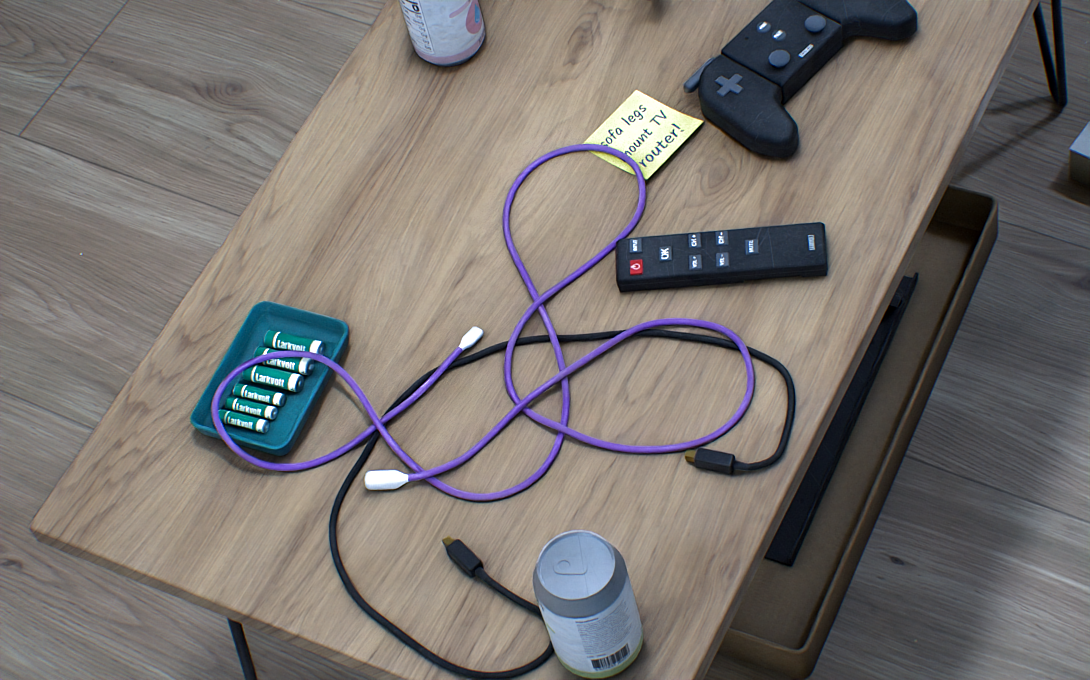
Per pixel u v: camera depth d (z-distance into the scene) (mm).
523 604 1685
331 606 1719
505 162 1946
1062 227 2366
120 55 2730
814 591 2162
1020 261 2349
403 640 1688
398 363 1840
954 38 1946
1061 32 2315
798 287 1821
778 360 1784
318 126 2004
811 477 2231
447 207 1927
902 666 2107
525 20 2038
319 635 1706
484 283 1874
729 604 1668
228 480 1800
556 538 1581
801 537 2184
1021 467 2209
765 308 1814
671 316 1824
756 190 1885
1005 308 2319
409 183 1949
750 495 1717
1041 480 2197
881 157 1884
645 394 1785
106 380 2448
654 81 1972
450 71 2017
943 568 2159
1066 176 2403
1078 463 2201
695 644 1652
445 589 1711
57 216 2597
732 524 1705
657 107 1954
